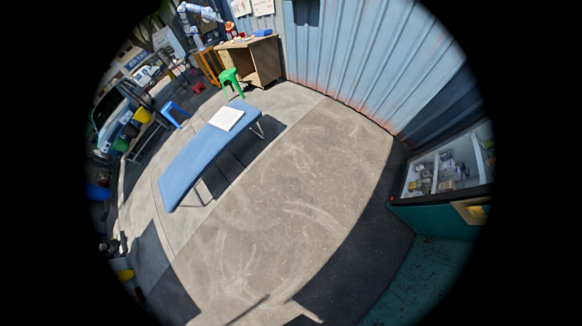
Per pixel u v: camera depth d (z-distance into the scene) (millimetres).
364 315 452
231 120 768
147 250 740
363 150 1085
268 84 1681
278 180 1036
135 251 703
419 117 717
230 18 987
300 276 698
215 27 1252
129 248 705
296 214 909
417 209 514
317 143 1154
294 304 587
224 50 1146
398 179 863
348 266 690
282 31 932
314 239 817
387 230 758
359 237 778
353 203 898
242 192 1016
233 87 1637
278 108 1403
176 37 2262
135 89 1546
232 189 1033
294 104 1412
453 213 274
